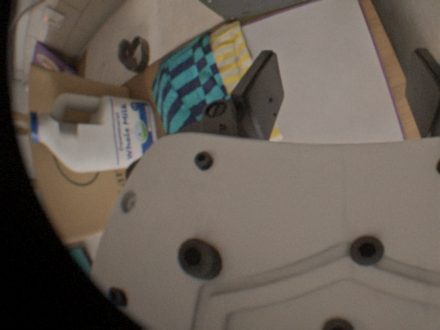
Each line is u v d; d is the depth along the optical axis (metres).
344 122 0.232
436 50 0.224
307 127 0.233
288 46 0.259
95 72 0.286
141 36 0.291
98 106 0.143
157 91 0.239
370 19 0.266
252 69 0.080
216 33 0.258
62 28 0.182
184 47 0.260
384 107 0.234
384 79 0.242
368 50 0.252
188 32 0.280
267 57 0.093
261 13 0.274
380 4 0.378
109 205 0.105
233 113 0.063
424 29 0.237
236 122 0.063
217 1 0.215
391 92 0.238
